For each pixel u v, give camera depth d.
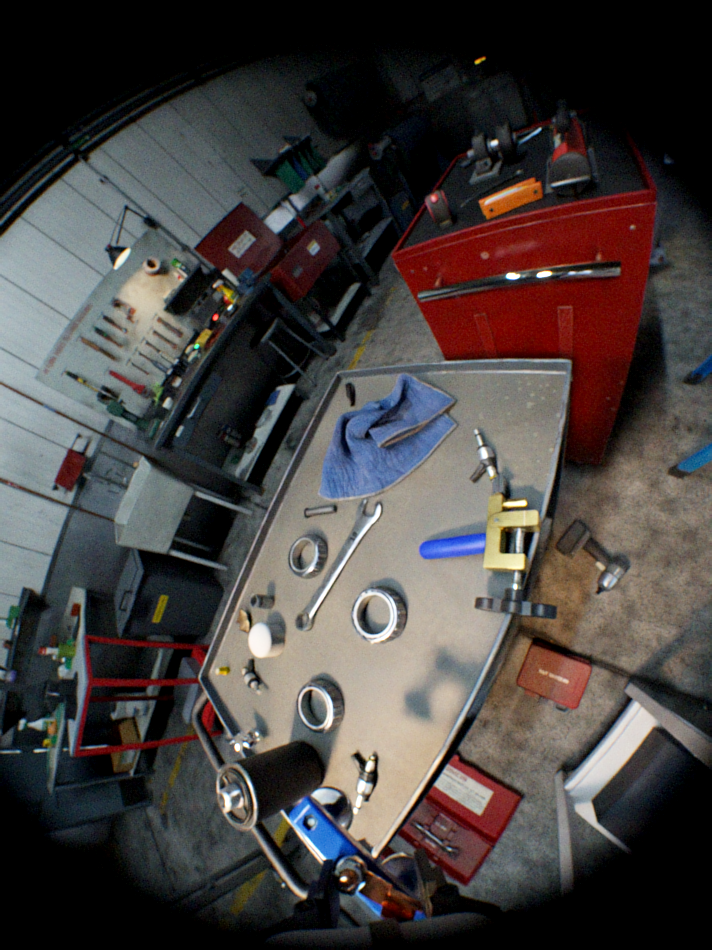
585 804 0.401
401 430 0.388
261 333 2.004
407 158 2.215
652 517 0.701
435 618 0.298
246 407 2.484
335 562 0.407
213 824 1.170
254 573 0.522
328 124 1.999
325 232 1.881
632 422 0.831
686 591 0.562
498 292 0.452
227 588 1.981
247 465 2.088
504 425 0.335
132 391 1.727
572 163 0.223
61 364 1.333
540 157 0.347
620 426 0.859
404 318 1.972
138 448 1.877
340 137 2.244
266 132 1.714
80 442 1.558
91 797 1.315
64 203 1.016
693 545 0.588
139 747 1.031
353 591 0.378
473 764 0.730
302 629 0.388
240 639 0.476
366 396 0.525
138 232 1.419
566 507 0.908
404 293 2.126
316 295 2.709
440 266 0.457
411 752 0.244
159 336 1.760
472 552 0.279
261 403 2.400
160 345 1.785
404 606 0.323
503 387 0.355
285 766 0.255
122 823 1.716
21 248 0.949
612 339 0.401
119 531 1.632
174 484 1.643
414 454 0.402
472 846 0.579
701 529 0.583
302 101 1.730
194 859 1.106
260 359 2.462
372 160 2.668
